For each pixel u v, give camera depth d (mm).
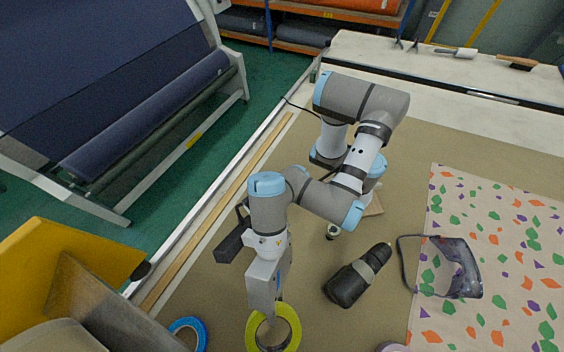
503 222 663
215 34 1810
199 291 579
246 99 2286
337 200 343
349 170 352
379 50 1312
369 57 1268
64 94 1132
